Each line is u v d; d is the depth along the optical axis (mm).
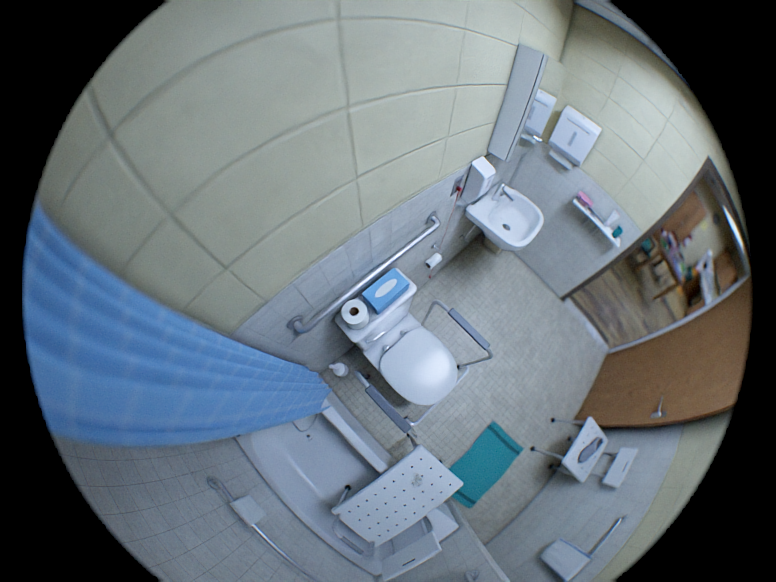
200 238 333
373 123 432
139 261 236
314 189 476
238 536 428
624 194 829
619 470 580
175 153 190
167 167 193
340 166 476
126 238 190
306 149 378
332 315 1058
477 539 682
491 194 1360
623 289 1987
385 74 331
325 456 1315
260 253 491
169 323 326
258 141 293
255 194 371
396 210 791
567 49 429
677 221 1672
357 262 870
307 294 770
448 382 1238
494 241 1308
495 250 2094
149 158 155
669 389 532
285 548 553
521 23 270
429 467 999
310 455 1312
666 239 1550
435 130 586
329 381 1665
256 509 644
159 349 241
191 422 269
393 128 482
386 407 982
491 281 2019
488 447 1413
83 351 73
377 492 936
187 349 349
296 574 401
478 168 898
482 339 1111
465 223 1560
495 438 1441
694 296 1624
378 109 406
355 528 820
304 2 110
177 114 147
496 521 1092
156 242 252
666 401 505
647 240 1814
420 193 817
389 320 1162
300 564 492
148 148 143
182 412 241
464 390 1627
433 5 190
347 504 896
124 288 202
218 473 706
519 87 544
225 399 349
